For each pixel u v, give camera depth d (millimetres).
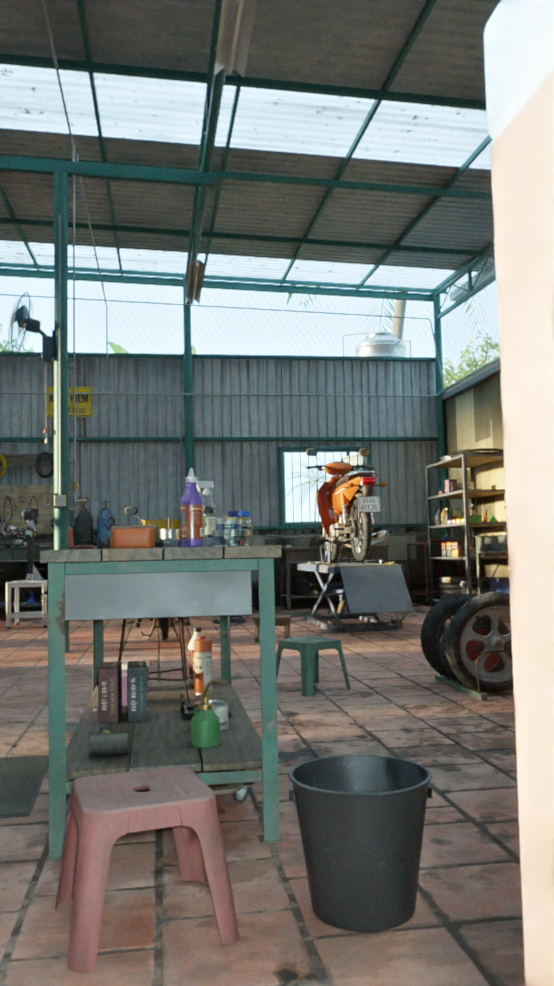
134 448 10541
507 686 3858
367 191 8034
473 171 7526
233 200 8335
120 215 8808
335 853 1508
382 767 1740
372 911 1499
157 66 5866
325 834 1516
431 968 1368
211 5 5166
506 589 7951
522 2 173
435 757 2754
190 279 8390
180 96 6272
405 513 11033
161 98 6310
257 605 10549
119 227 8953
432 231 9155
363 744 2963
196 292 8845
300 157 7296
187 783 1614
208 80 5721
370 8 5137
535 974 173
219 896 1478
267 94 6234
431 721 3330
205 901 1653
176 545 2748
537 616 171
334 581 10721
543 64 165
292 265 10260
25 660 5600
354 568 6856
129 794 1546
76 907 1410
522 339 176
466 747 2889
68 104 6427
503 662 3889
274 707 2005
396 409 11104
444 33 5397
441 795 2336
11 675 4907
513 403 181
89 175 6340
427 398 11201
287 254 10057
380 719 3393
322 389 10972
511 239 181
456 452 8992
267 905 1628
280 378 10917
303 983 1333
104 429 10504
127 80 6078
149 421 10597
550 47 161
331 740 3036
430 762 2690
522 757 178
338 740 3035
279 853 1907
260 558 2028
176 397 10673
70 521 10377
